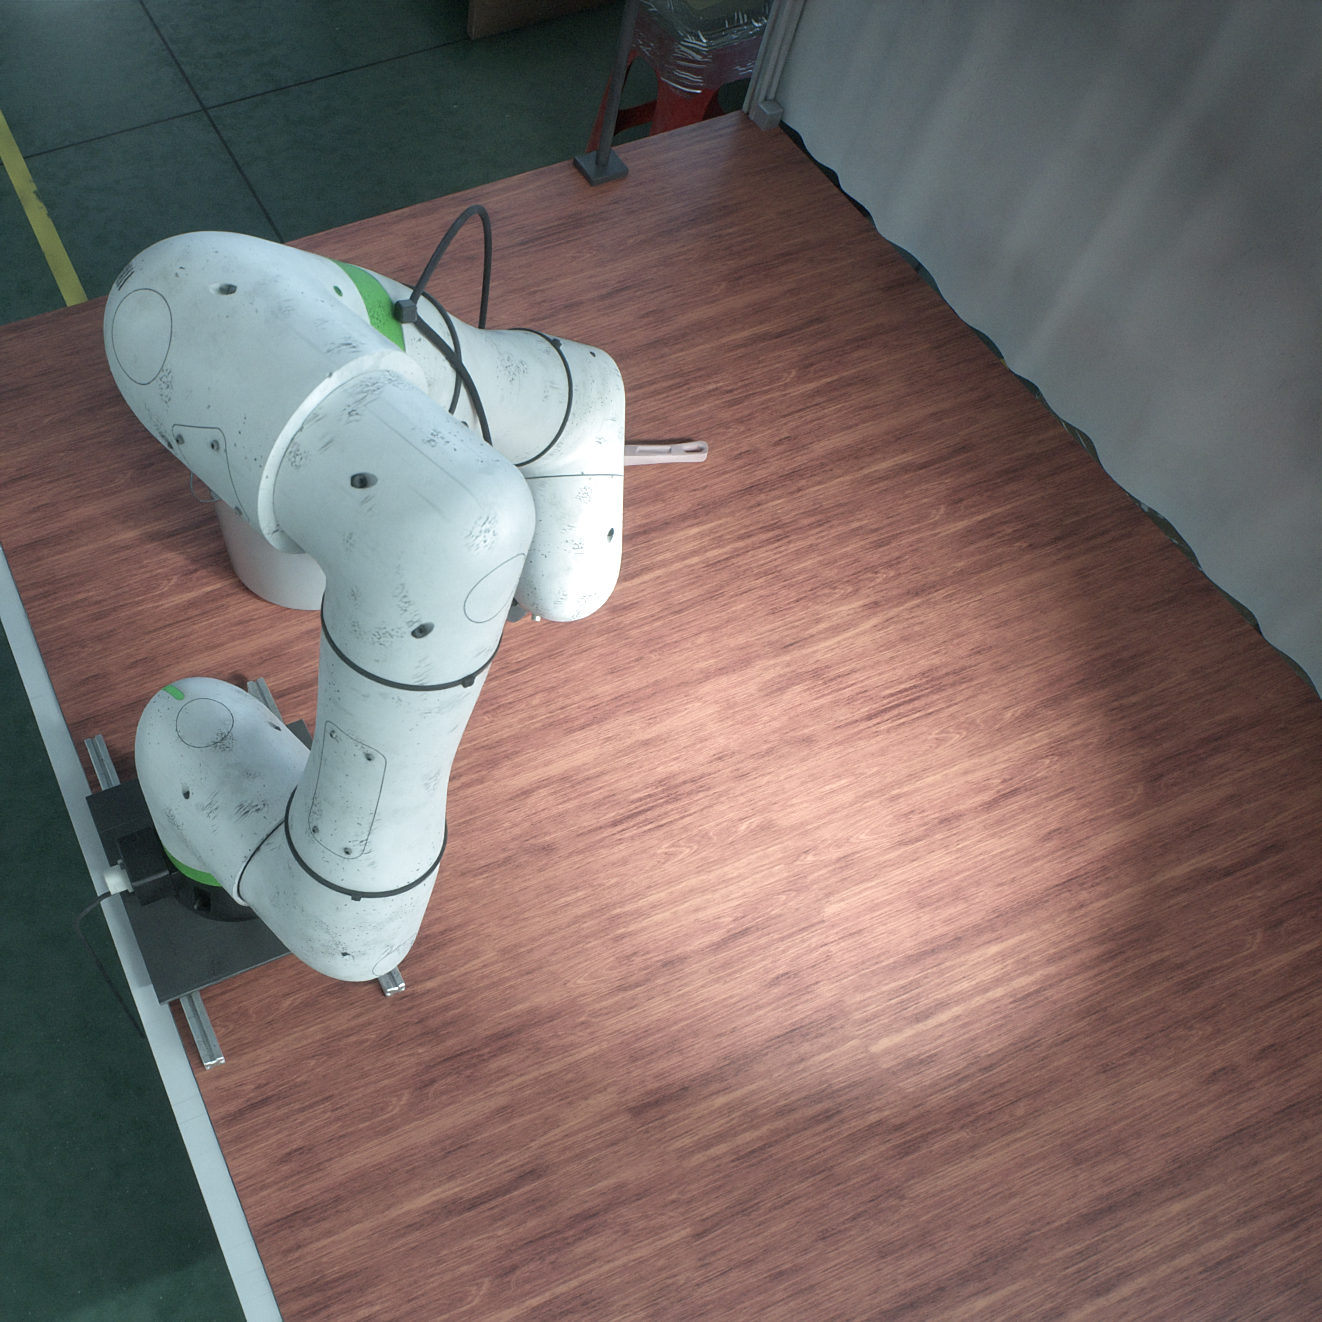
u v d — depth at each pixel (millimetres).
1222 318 1222
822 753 1248
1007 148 1393
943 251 1541
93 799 1210
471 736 1265
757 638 1315
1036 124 1342
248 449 589
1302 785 1219
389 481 558
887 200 1583
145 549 1389
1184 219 1226
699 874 1188
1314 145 1097
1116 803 1214
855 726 1262
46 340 1550
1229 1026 1107
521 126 2875
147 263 617
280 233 2716
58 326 1562
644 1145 1068
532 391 860
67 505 1422
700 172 1677
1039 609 1326
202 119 2911
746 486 1415
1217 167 1178
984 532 1376
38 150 2869
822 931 1158
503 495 551
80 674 1311
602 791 1232
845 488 1410
